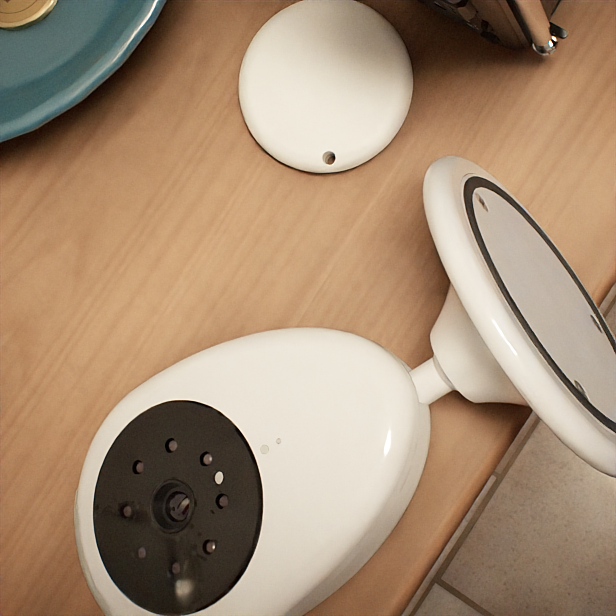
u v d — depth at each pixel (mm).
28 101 287
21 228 306
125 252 301
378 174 292
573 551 1050
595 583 1044
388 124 285
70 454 299
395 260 289
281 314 293
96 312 301
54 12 304
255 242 295
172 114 302
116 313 300
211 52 301
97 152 304
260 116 290
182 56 303
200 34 302
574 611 1046
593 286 281
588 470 1053
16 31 305
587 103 284
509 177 286
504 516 1062
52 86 287
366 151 286
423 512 283
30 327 304
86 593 295
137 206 301
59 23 304
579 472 1054
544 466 1060
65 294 303
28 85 301
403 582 283
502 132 287
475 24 272
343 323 290
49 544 298
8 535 300
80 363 301
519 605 1054
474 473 283
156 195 301
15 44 305
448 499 282
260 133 290
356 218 292
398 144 291
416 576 284
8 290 305
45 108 276
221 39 301
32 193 306
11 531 300
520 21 258
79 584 296
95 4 302
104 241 302
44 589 297
